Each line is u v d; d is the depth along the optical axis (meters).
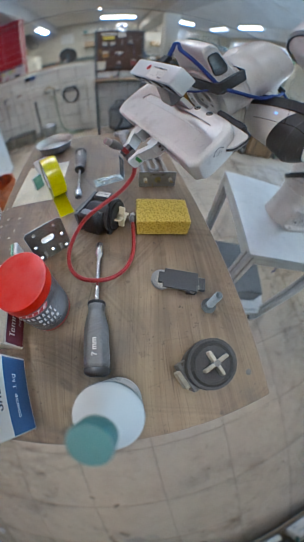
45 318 0.209
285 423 0.730
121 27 3.462
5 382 0.155
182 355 0.244
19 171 1.804
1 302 0.165
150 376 0.227
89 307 0.248
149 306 0.278
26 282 0.180
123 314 0.269
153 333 0.258
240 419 0.777
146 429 0.189
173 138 0.185
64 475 0.544
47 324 0.223
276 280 1.257
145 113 0.210
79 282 0.289
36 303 0.176
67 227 0.344
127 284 0.293
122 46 1.397
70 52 1.330
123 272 0.293
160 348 0.248
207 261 0.325
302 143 0.176
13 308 0.164
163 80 0.128
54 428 0.175
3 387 0.148
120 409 0.099
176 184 0.434
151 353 0.243
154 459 0.659
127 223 0.357
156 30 3.732
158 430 0.189
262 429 0.730
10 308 0.164
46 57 3.874
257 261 0.548
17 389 0.173
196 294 0.292
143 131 0.224
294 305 1.157
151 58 4.927
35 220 0.351
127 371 0.229
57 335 0.244
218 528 0.326
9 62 1.789
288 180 0.502
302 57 0.117
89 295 0.280
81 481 0.539
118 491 0.528
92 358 0.204
